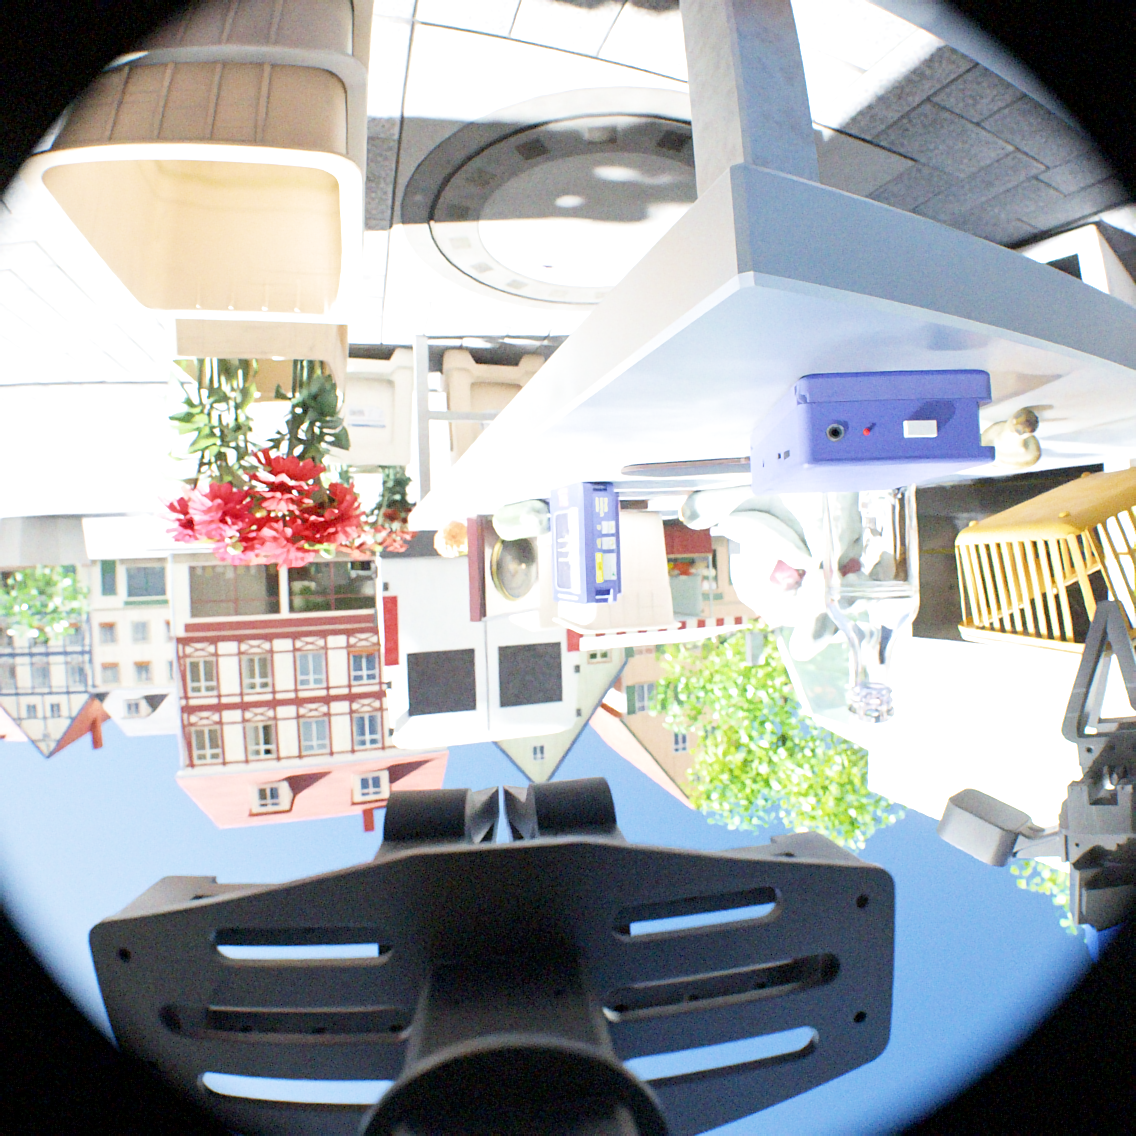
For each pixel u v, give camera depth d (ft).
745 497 2.279
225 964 0.290
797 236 0.553
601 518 2.064
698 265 0.604
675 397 0.953
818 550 2.106
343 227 1.248
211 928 0.290
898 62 2.028
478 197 3.059
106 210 1.215
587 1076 0.202
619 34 1.983
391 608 17.771
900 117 2.390
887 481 1.041
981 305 0.647
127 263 1.387
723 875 0.328
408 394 5.418
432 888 0.308
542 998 0.270
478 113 2.405
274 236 1.667
